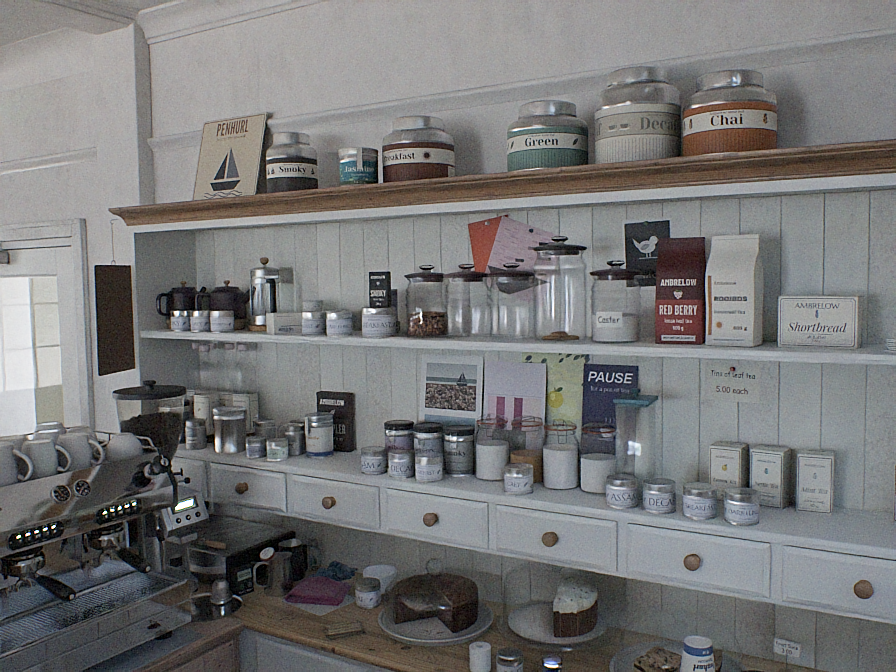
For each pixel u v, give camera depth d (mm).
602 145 1894
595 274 1956
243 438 2632
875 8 1805
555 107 1954
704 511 1818
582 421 2195
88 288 3310
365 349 2580
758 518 1785
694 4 2007
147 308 2774
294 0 2629
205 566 2549
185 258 2906
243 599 2447
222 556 2507
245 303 2745
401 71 2462
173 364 2873
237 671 2300
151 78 3034
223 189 2763
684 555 1819
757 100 1712
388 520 2239
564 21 2185
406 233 2470
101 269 2644
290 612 2347
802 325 1768
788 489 1913
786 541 1713
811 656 1952
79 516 1947
